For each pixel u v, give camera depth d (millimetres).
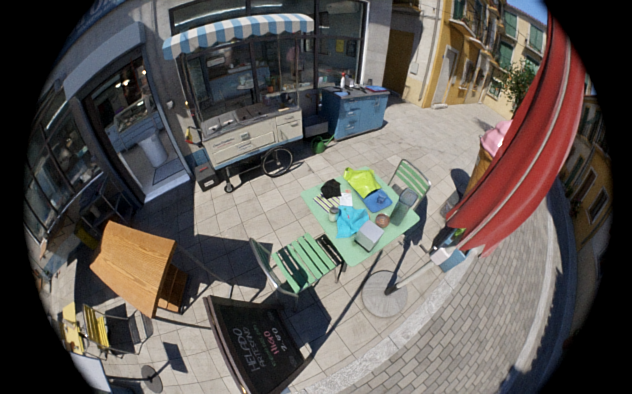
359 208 1336
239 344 622
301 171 2696
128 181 1837
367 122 3237
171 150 3231
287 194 2396
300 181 2557
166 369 785
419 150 3206
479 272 1580
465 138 3871
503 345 822
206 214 2144
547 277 1127
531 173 255
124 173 1748
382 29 2371
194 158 2387
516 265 1507
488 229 430
